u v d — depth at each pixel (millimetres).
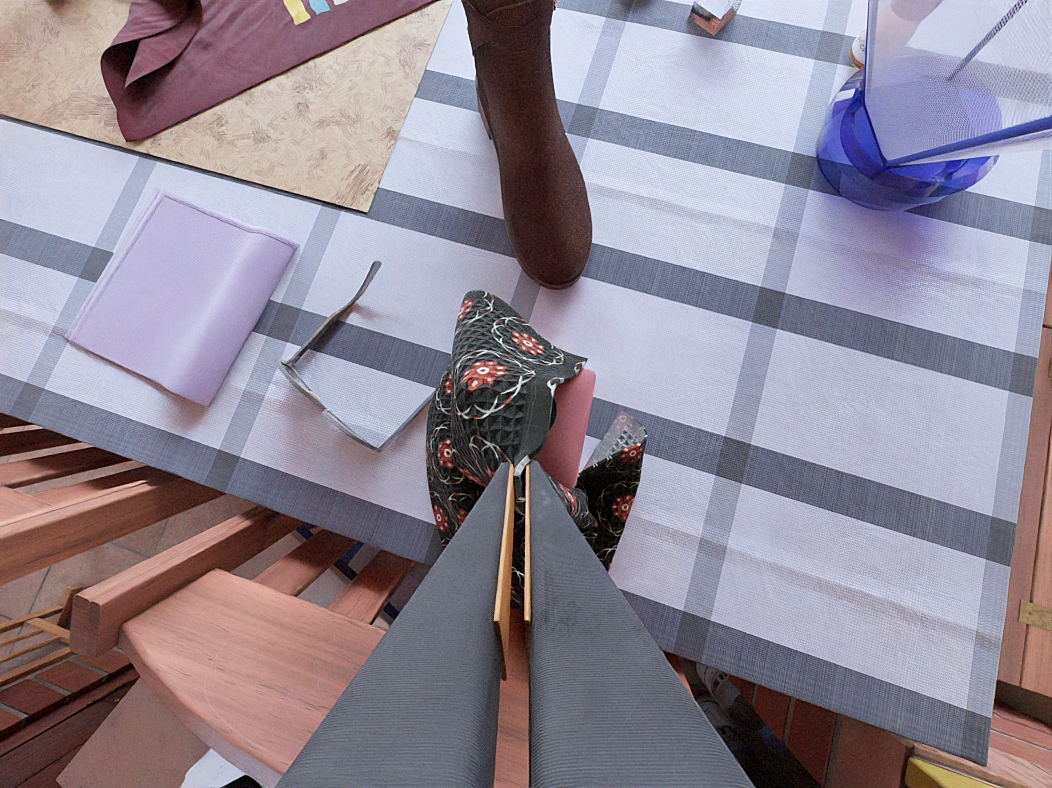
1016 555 604
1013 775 363
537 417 148
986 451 320
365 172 391
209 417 360
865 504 318
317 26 420
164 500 370
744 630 308
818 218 359
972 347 333
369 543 333
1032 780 365
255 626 273
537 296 362
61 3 447
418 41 412
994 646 297
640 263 361
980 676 294
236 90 413
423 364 357
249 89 414
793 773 920
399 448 346
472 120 395
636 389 343
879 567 310
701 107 384
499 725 252
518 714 263
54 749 755
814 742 469
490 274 368
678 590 315
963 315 338
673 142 379
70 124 419
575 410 215
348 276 375
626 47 399
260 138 404
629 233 367
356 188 388
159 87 418
